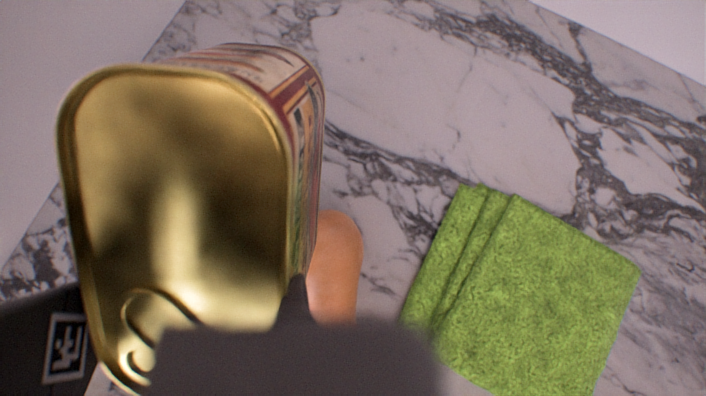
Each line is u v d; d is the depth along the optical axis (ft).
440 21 1.398
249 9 1.415
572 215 1.229
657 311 1.156
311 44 1.377
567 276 1.132
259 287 0.390
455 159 1.275
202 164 0.348
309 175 0.490
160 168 0.352
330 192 1.251
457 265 1.156
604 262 1.140
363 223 1.227
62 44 1.063
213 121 0.335
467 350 1.080
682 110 1.316
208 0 1.426
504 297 1.120
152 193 0.361
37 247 1.212
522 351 1.084
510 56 1.364
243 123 0.334
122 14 1.202
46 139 1.153
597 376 1.076
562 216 1.229
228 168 0.348
